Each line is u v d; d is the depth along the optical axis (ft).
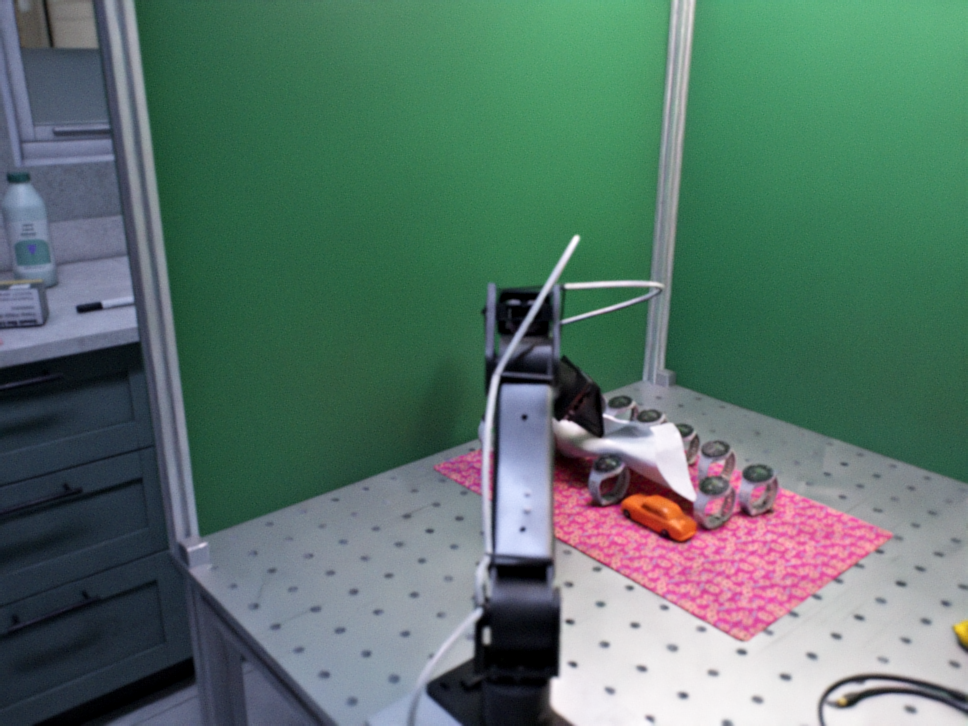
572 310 5.025
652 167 5.157
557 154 4.616
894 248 4.340
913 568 3.620
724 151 4.941
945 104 4.023
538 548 2.624
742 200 4.922
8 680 5.727
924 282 4.267
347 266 3.935
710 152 5.011
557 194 4.695
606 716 2.728
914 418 4.454
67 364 5.395
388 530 3.877
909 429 4.486
